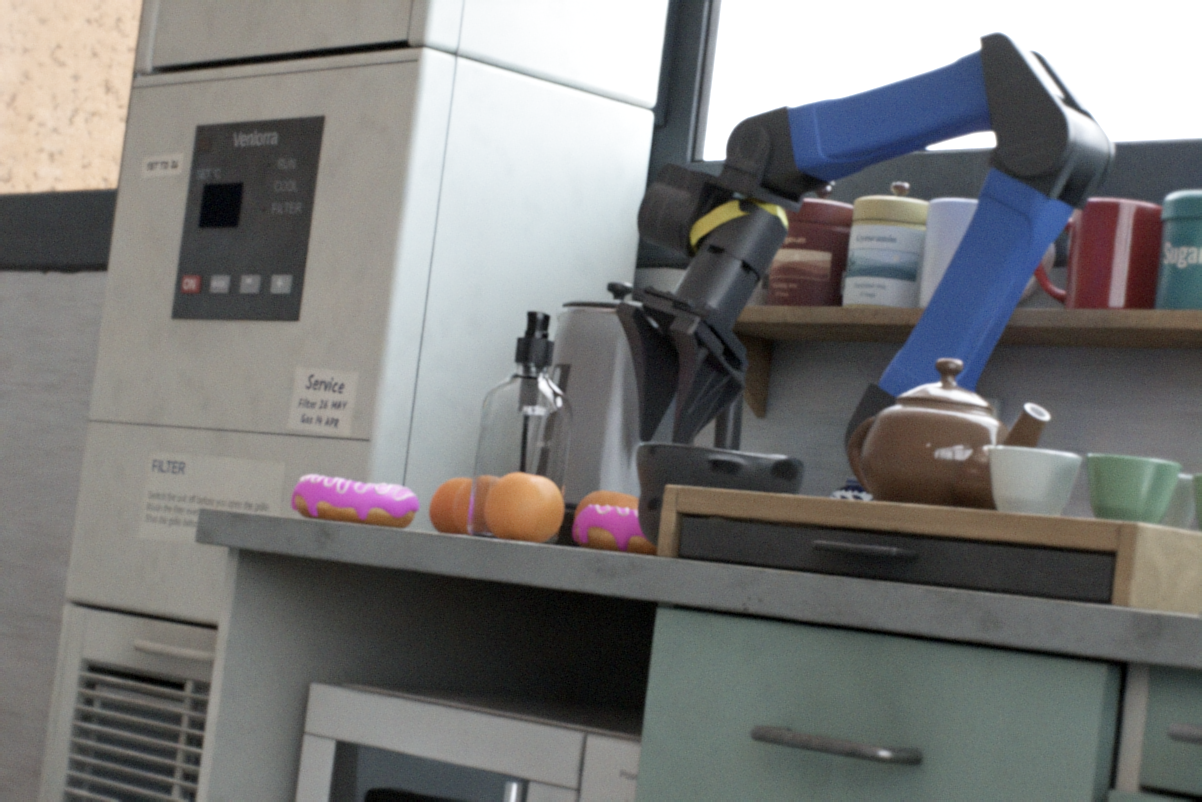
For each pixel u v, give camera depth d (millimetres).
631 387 2343
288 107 2673
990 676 1639
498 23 2586
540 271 2630
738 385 2255
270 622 2282
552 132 2635
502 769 2092
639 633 2566
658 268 2738
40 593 3518
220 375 2697
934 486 1831
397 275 2516
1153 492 1654
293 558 2296
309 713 2281
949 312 2137
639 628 2565
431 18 2533
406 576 2378
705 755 1805
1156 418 2267
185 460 2722
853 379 2523
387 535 2065
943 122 2161
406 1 2561
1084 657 2178
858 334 2452
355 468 2515
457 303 2562
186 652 2619
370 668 2354
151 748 2731
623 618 2551
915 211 2390
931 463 1828
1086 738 1581
